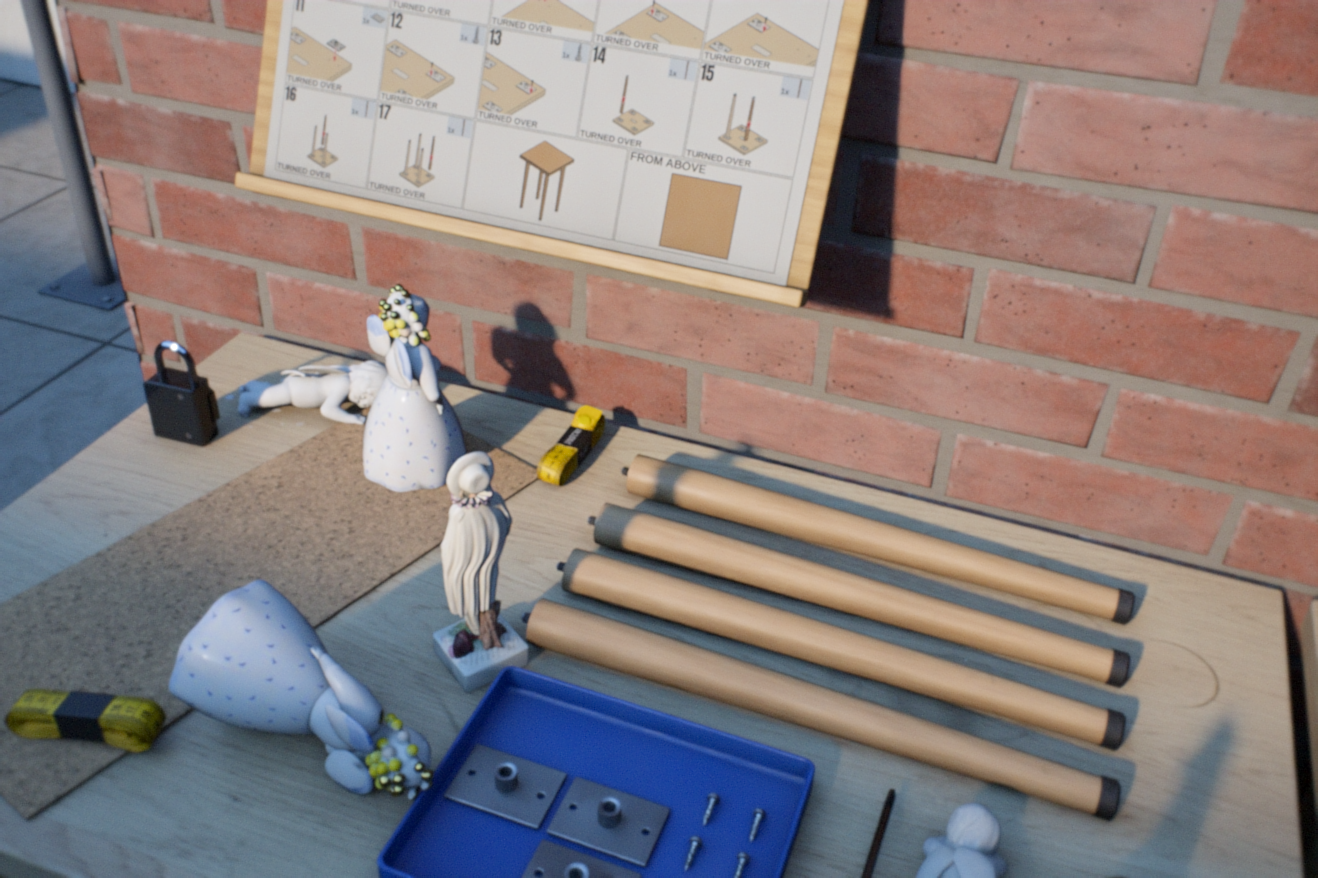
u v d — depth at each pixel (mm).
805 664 895
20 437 2358
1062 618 946
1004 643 896
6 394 2474
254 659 765
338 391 1109
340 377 1113
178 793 785
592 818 771
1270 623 952
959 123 905
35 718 801
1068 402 989
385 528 996
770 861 755
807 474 1083
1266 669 912
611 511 977
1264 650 928
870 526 982
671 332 1089
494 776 786
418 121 929
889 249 978
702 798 791
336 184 956
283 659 769
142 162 1203
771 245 860
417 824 764
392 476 1029
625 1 869
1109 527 1035
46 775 790
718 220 869
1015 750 806
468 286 1144
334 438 1094
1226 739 855
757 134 853
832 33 829
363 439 1054
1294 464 951
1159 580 987
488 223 922
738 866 746
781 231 856
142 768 800
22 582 936
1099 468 1011
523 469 1068
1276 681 902
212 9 1088
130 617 905
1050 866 765
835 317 1026
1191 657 918
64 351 2611
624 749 821
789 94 843
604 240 896
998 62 877
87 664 867
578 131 892
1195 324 921
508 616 924
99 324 2703
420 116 927
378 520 1004
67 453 2323
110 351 2619
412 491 1037
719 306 1058
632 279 1077
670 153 873
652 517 974
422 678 870
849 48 828
